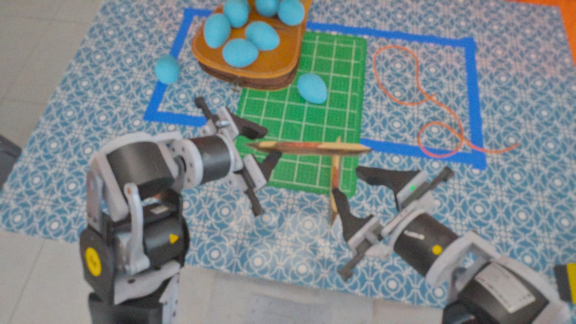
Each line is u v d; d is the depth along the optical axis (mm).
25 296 1258
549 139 681
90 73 773
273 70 686
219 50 711
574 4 921
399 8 844
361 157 671
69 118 722
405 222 300
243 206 632
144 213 312
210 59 701
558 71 753
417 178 328
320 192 638
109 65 782
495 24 817
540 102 719
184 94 743
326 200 634
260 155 673
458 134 682
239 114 715
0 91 1670
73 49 1778
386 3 852
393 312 1216
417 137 688
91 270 286
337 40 798
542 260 581
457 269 288
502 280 243
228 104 730
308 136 690
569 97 723
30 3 1937
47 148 692
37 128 713
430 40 797
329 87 740
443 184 644
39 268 1301
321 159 667
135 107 731
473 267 283
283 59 697
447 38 799
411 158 668
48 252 1327
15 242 1346
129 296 296
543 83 740
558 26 812
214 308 809
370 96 732
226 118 382
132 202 256
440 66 764
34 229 620
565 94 727
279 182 648
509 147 675
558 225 606
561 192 632
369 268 581
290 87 742
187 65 777
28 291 1266
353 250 324
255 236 608
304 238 605
